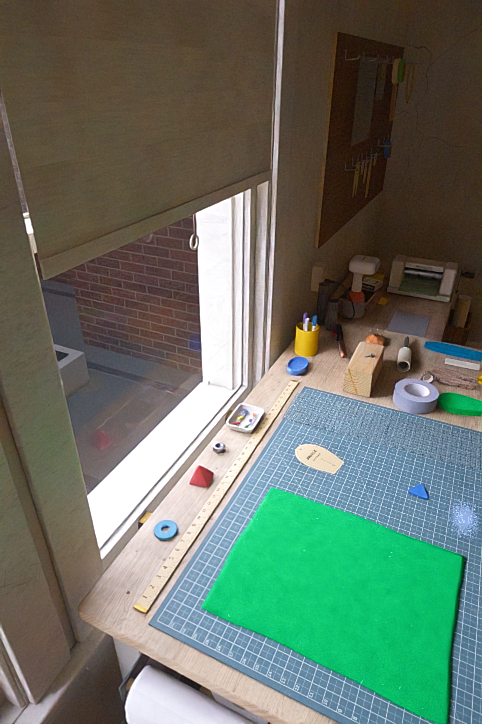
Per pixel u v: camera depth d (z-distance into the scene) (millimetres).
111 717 1333
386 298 2397
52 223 742
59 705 1048
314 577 1010
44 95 678
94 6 721
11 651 865
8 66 619
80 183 775
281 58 1309
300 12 1385
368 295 2387
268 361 1809
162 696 856
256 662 867
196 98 1013
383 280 2604
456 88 2767
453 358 1798
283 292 1827
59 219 753
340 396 1579
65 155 735
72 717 1143
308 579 1006
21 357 727
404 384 1559
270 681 840
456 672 854
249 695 823
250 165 1316
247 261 1585
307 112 1619
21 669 900
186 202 1064
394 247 3335
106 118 794
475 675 850
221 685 837
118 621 933
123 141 843
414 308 2297
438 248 3214
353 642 895
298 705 811
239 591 982
